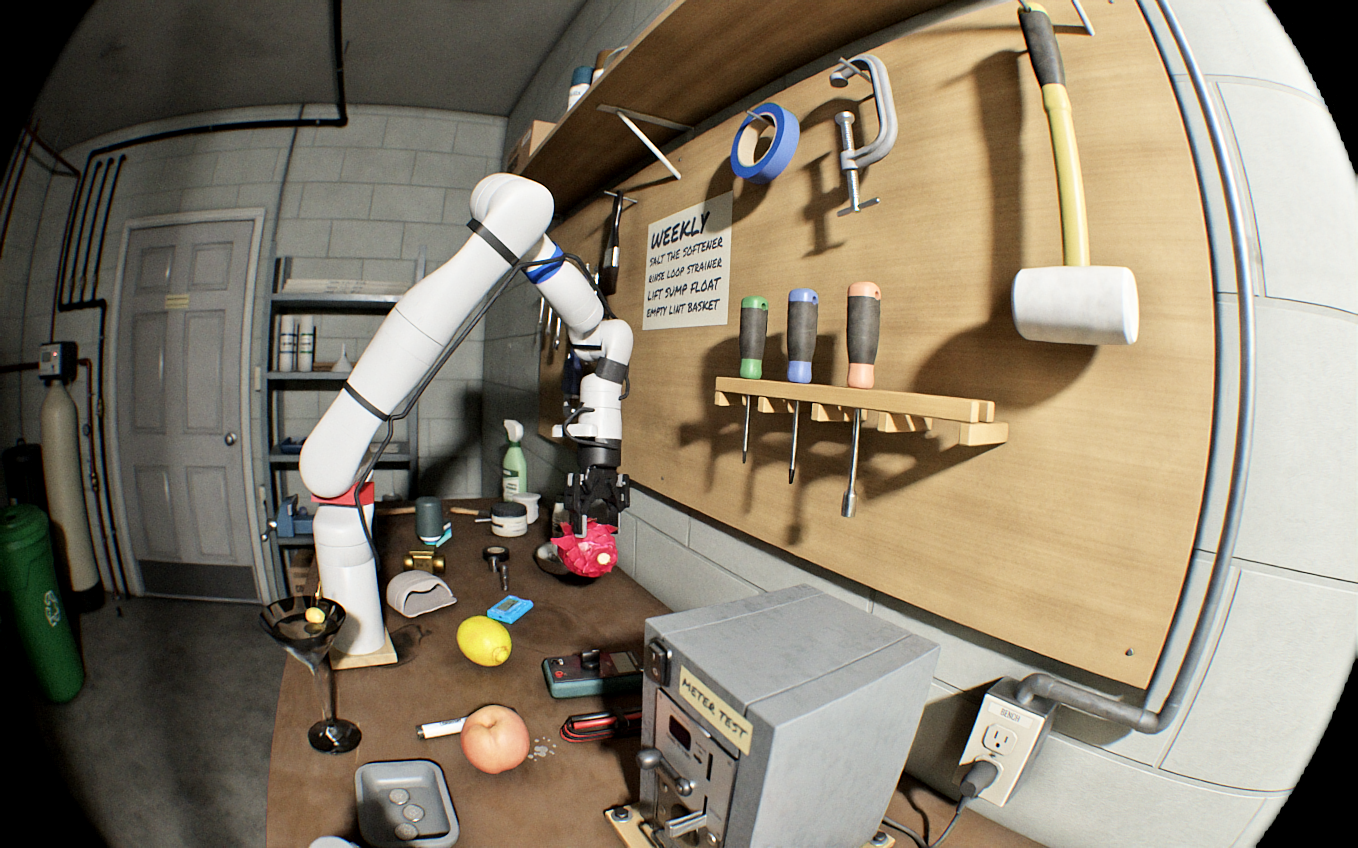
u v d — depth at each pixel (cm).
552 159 107.8
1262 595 18.1
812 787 29.8
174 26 77.8
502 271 65.0
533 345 179.5
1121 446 31.5
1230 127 17.8
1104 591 31.7
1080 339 30.2
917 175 48.5
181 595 181.9
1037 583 37.7
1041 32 28.0
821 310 62.2
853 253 57.4
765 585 74.1
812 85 60.7
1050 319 31.2
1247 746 13.5
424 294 60.0
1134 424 30.5
